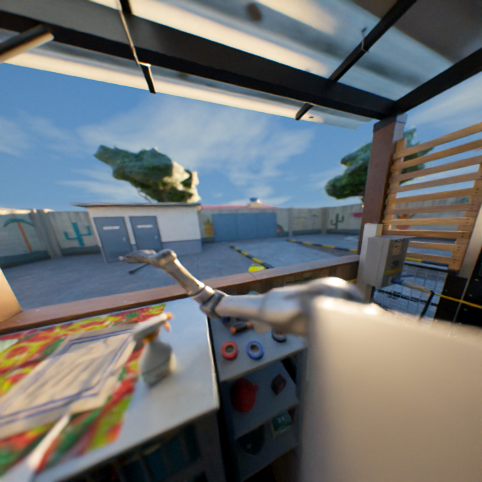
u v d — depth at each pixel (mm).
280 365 676
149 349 333
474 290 827
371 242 992
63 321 625
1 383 358
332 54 747
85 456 236
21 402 315
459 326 895
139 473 450
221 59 641
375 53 767
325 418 66
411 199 1030
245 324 576
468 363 85
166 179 6969
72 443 251
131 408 296
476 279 815
